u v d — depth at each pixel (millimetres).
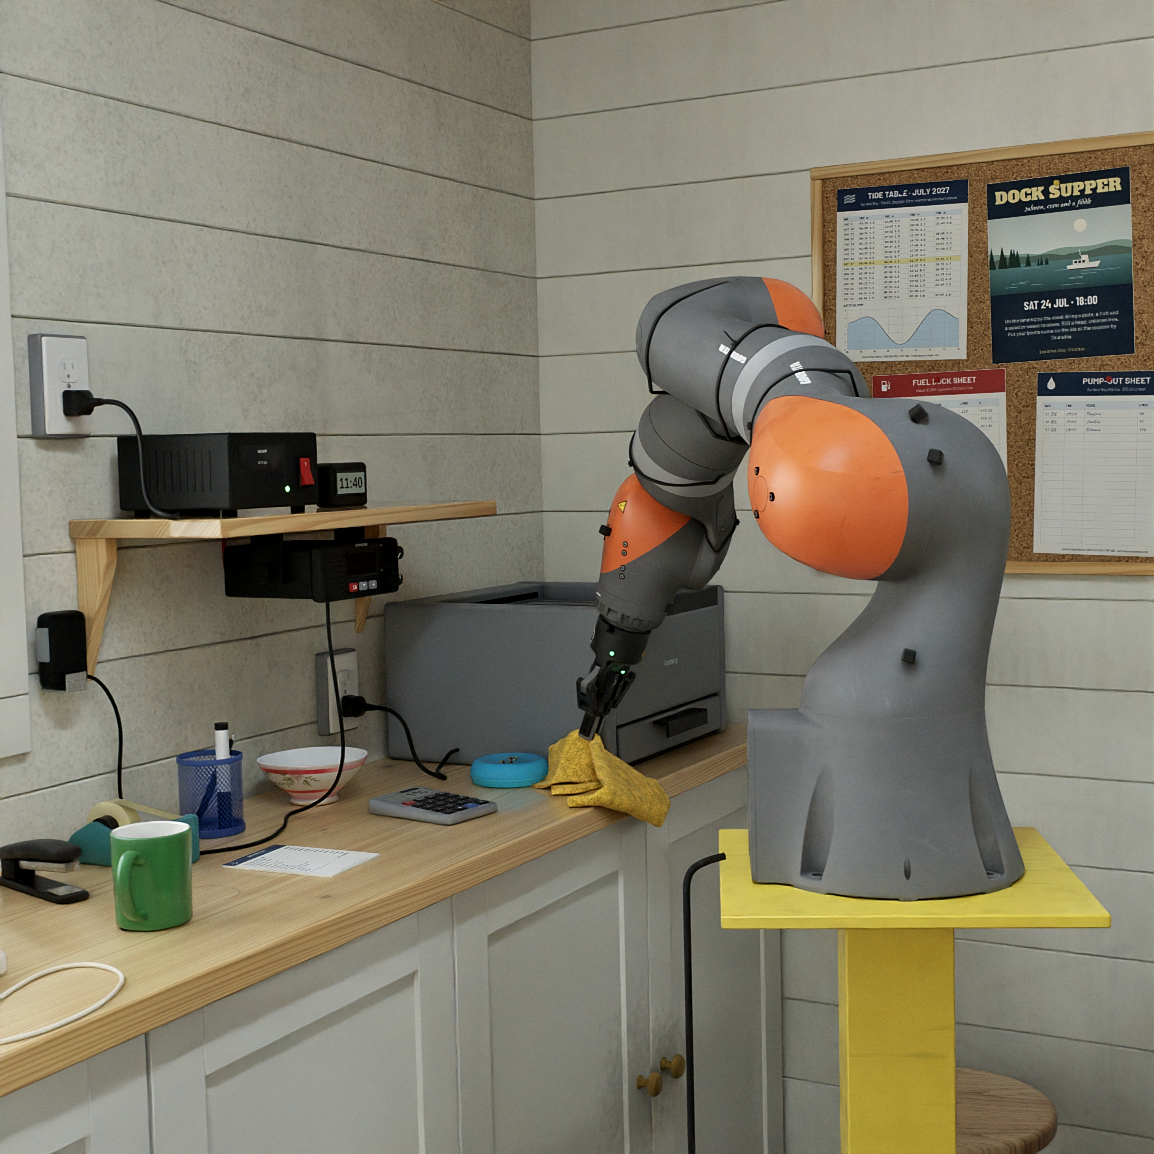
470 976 1969
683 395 1831
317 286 2440
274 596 2179
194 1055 1551
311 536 2435
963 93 2608
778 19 2744
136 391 2118
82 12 2029
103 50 2060
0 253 1908
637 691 2460
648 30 2857
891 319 2674
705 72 2813
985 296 2601
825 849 1529
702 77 2816
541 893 2115
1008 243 2577
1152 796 2549
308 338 2426
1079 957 2621
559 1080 2178
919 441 1489
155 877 1655
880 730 1497
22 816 1962
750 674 2857
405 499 2644
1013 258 2575
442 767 2498
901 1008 1549
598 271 2937
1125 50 2488
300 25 2398
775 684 2834
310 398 2429
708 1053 2594
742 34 2776
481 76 2825
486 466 2855
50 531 1995
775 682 2833
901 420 1501
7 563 1922
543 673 2425
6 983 1507
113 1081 1460
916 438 1490
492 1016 2029
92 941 1633
